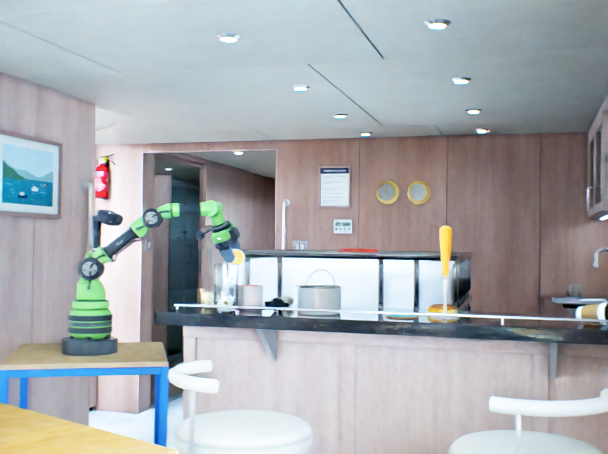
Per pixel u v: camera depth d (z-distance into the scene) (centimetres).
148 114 424.8
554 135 471.8
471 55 284.7
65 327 370.7
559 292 468.6
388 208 499.1
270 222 819.6
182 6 230.6
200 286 653.5
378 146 502.0
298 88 343.1
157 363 237.1
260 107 398.5
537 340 208.9
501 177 479.9
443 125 449.2
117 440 89.0
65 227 370.2
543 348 228.1
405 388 239.9
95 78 333.5
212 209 258.8
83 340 250.2
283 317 229.1
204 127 469.4
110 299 553.2
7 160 327.7
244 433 192.6
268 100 378.9
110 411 550.8
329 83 337.2
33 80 339.4
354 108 397.7
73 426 95.5
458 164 487.4
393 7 228.9
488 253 480.8
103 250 255.5
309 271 326.7
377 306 316.0
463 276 356.8
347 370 244.5
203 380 189.2
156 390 282.4
